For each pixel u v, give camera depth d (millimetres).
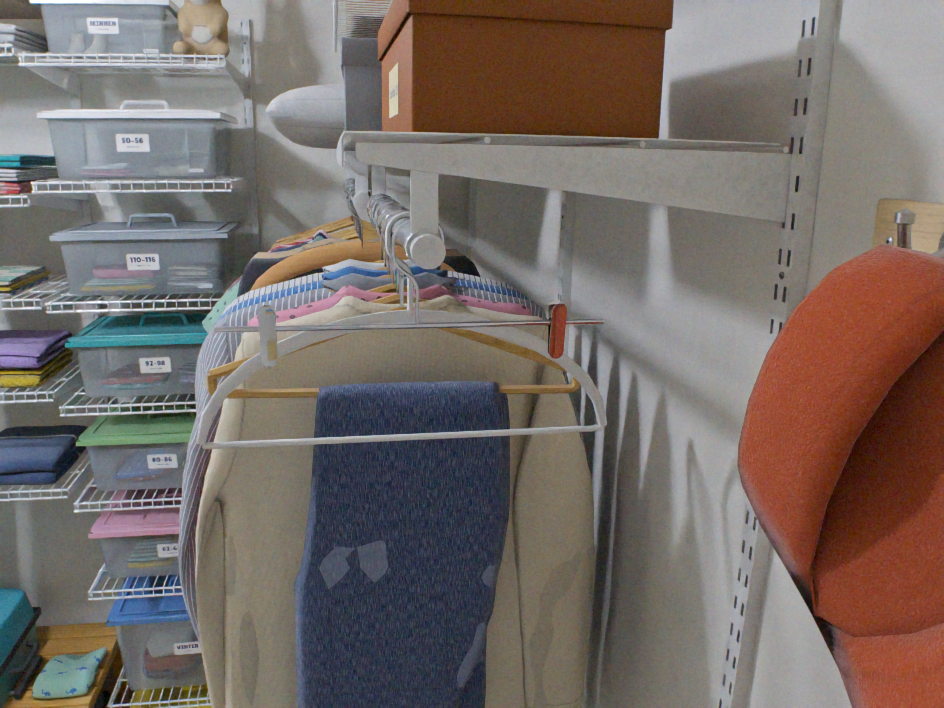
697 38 812
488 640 994
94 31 1661
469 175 579
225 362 989
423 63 567
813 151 607
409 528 839
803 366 394
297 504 895
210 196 2075
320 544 833
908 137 512
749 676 743
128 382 1876
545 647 1012
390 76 730
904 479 375
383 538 841
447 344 876
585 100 599
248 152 2047
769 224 691
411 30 561
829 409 381
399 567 854
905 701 327
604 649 1178
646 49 598
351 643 873
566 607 1005
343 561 843
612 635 1140
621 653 1104
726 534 788
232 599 920
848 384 373
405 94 611
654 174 606
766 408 416
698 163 610
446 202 2200
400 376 874
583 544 995
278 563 911
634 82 603
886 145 534
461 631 886
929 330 345
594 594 1220
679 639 906
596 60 592
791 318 403
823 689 624
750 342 731
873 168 549
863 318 370
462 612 879
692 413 859
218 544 916
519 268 1658
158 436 1867
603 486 1164
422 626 877
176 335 1827
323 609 856
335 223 2026
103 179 1703
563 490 953
